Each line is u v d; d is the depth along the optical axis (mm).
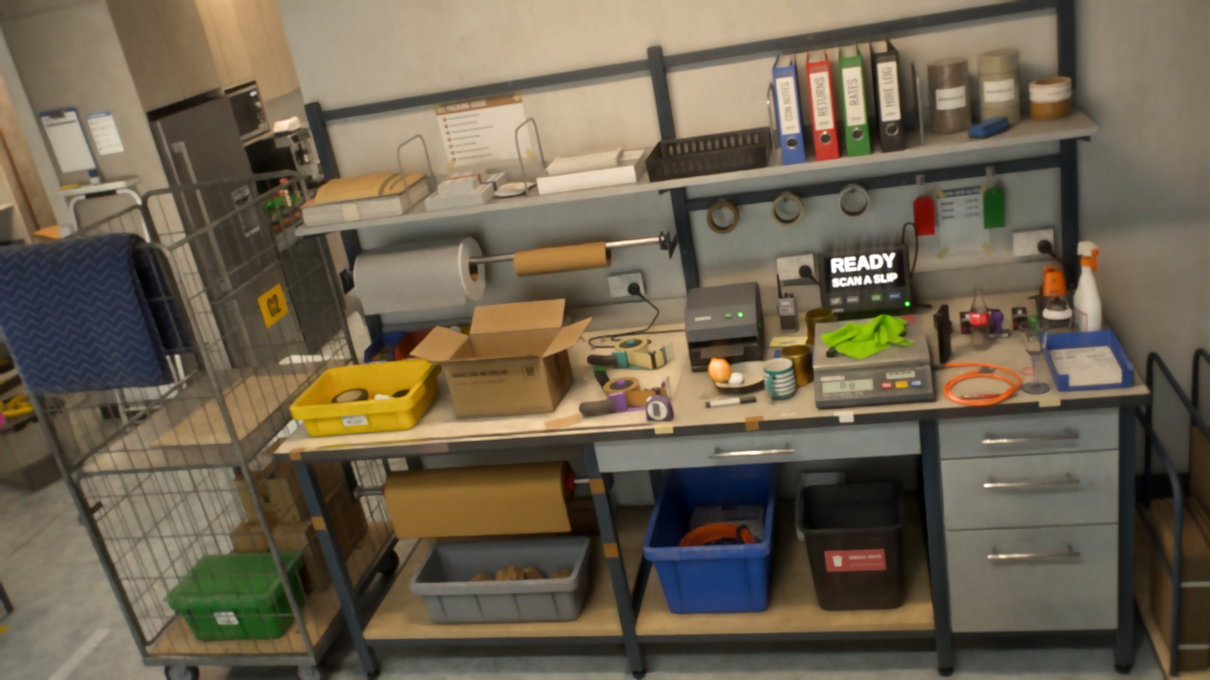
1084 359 2662
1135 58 2874
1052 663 2938
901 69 3010
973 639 3089
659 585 3309
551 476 3160
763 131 3097
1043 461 2622
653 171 2955
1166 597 2718
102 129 5252
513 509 3213
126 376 2879
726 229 3204
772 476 3302
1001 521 2713
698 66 3122
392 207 3169
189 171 5326
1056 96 2784
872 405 2668
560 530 3210
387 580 3973
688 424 2757
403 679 3402
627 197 3332
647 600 3248
